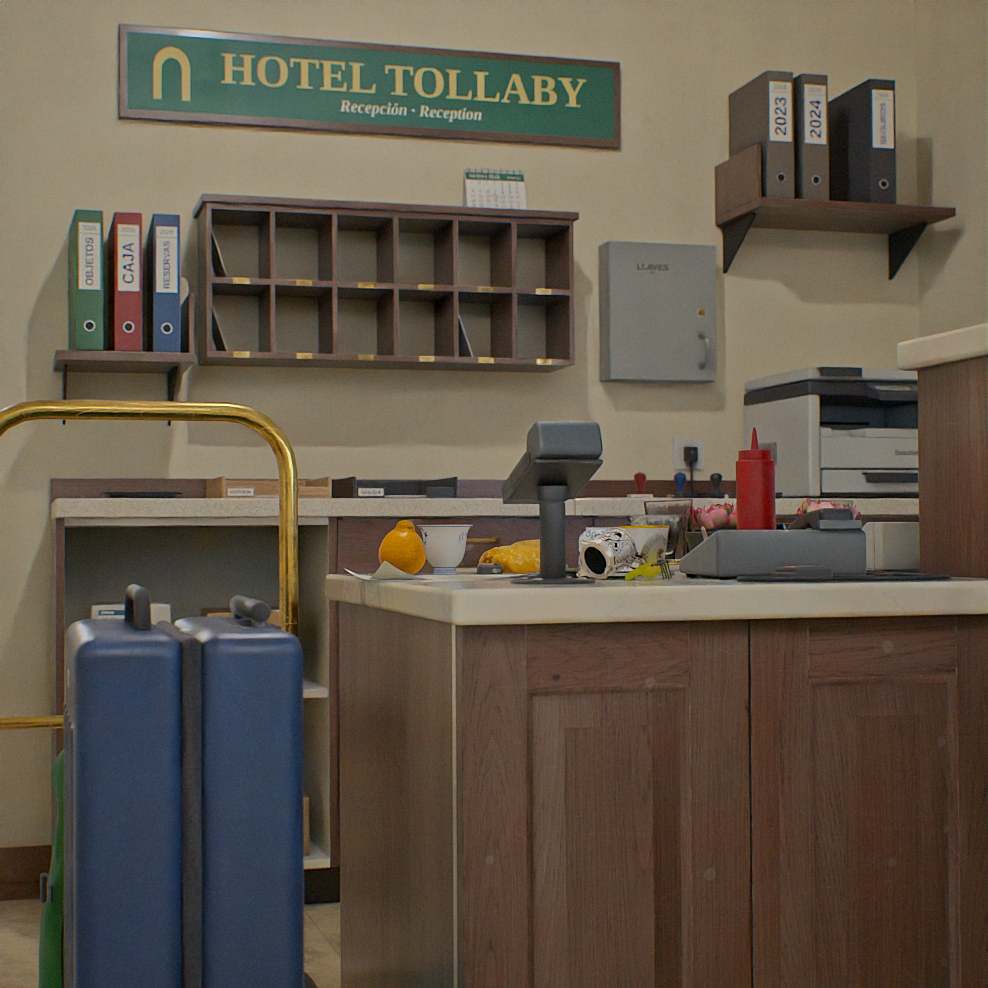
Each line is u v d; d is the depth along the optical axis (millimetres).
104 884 1571
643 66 4460
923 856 2016
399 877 2165
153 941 1582
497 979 1865
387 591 2141
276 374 4172
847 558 2140
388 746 2229
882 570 2418
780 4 4574
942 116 4549
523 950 1874
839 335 4602
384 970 2253
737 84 4534
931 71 4603
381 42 4264
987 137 4337
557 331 4262
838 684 1995
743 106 4394
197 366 4119
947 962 2029
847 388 4095
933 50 4593
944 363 2184
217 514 3596
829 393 4083
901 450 4132
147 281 4069
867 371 4112
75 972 1580
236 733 1608
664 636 1929
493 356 4289
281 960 1615
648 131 4460
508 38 4358
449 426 4292
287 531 2429
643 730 1920
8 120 4008
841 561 2138
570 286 4167
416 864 2072
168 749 1591
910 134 4676
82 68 4058
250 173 4165
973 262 4401
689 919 1931
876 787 2000
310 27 4214
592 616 1863
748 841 1952
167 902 1587
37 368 4014
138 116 4070
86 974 1568
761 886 1955
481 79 4311
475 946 1859
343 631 2537
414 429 4266
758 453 2340
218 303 4127
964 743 2033
